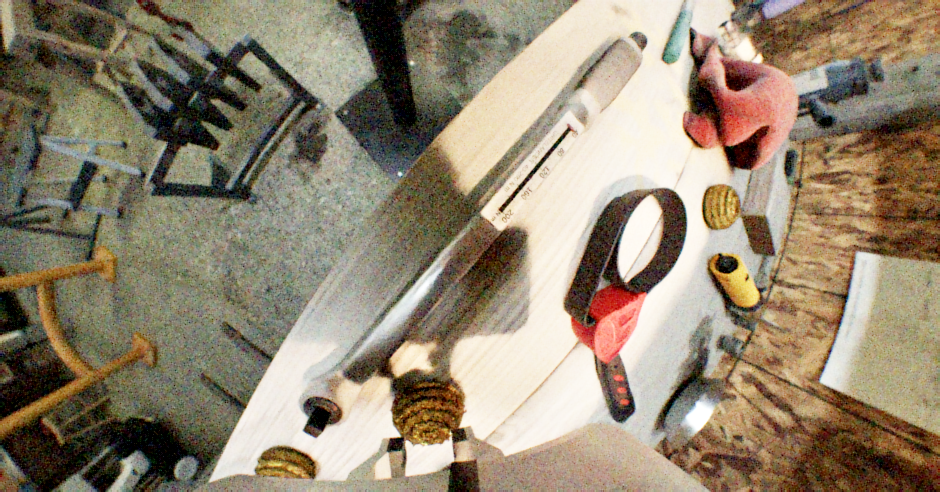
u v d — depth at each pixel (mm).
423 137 947
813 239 208
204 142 489
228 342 829
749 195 216
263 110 787
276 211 851
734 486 128
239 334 835
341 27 817
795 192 268
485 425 161
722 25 167
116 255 608
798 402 129
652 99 165
